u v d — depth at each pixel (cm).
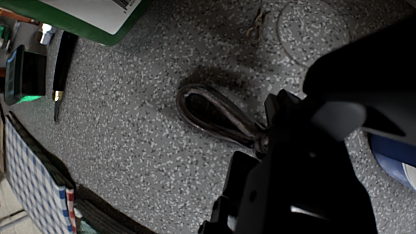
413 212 9.0
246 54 12.2
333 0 10.3
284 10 11.3
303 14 11.0
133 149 15.0
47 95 18.3
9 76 13.9
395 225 9.6
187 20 13.0
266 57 11.9
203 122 12.1
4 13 11.1
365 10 9.6
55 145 18.4
